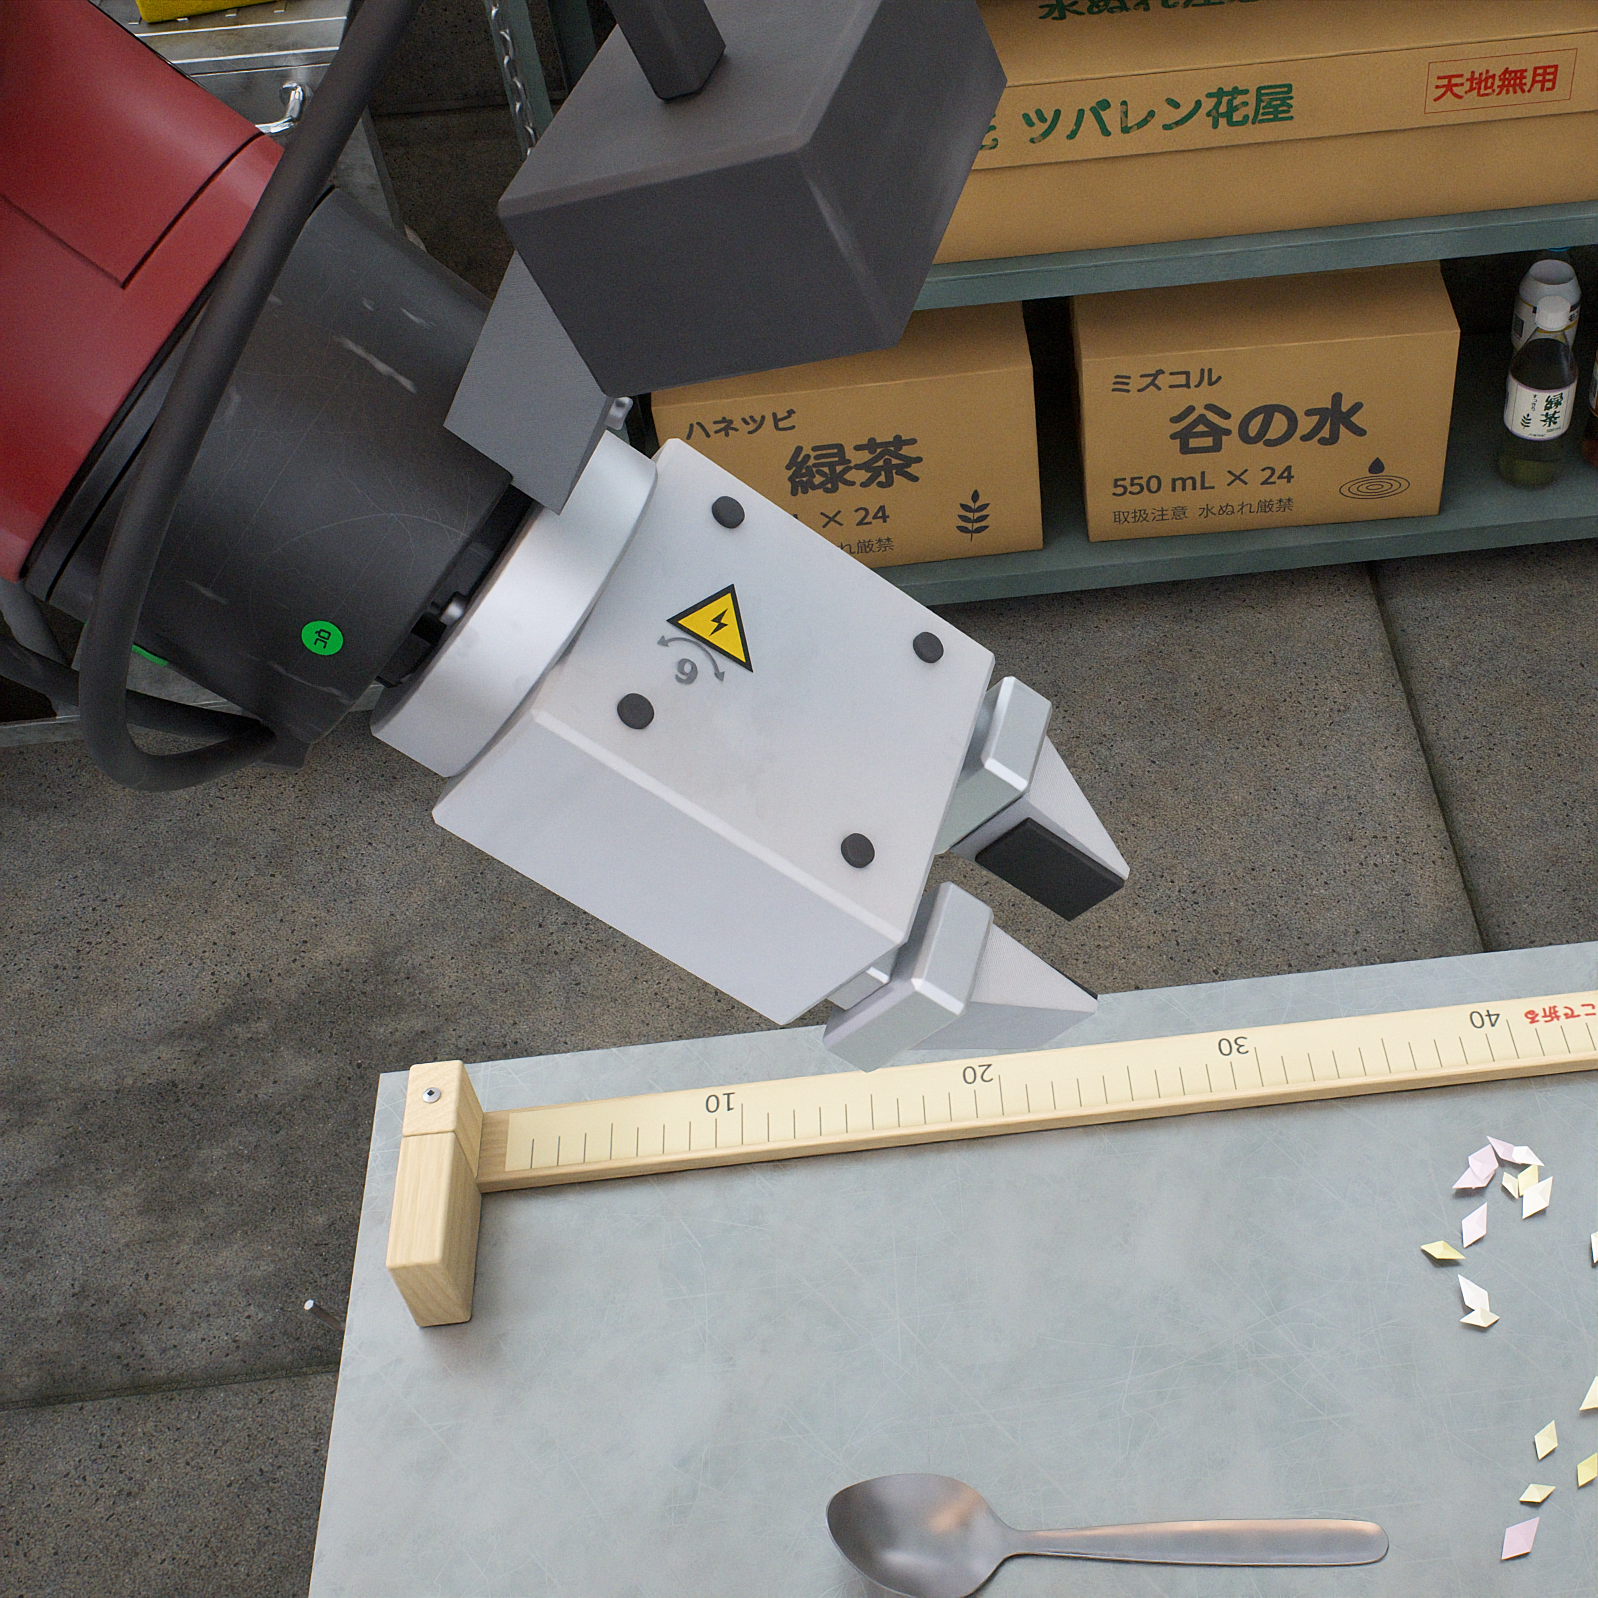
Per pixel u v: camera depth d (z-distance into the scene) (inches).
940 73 11.74
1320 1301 30.71
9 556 13.13
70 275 12.25
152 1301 69.11
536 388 12.78
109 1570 63.08
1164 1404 29.74
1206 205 75.12
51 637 87.85
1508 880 78.58
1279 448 83.62
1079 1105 32.73
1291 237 75.91
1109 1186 32.15
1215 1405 29.70
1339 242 75.80
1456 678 85.81
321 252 13.17
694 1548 28.64
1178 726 84.65
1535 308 87.65
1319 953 76.65
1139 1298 30.86
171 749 86.18
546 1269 31.61
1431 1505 28.61
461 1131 31.61
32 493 12.68
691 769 14.05
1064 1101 32.79
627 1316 31.02
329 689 13.50
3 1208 71.75
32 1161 72.98
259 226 9.67
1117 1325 30.59
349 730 86.49
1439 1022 33.50
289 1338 67.98
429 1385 30.42
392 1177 32.81
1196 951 76.95
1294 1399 29.71
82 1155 73.06
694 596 14.77
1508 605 88.57
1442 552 86.96
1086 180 73.91
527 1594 28.31
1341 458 84.21
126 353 12.45
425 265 13.87
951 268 75.51
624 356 11.37
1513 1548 28.07
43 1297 69.38
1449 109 73.12
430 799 83.69
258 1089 74.60
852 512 83.76
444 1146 31.07
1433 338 80.35
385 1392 30.38
